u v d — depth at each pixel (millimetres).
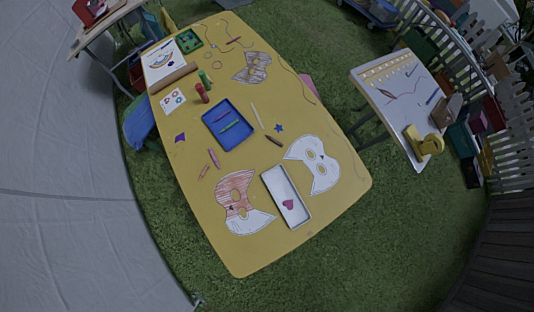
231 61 615
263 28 1311
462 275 678
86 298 212
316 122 557
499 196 768
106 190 613
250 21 1372
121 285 389
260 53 628
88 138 598
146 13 1011
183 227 914
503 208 621
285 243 461
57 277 158
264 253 452
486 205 899
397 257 875
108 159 726
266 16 1385
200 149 523
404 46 1182
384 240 909
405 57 535
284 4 1491
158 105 561
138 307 384
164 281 640
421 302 728
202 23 691
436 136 325
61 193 327
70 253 256
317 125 554
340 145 539
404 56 536
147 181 972
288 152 527
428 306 710
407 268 844
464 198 980
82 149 530
